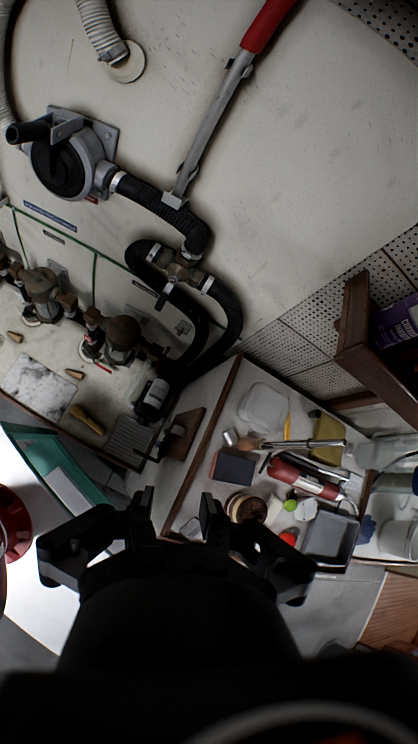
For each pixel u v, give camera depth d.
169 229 0.493
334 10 0.087
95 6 0.107
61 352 1.039
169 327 0.849
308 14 0.104
